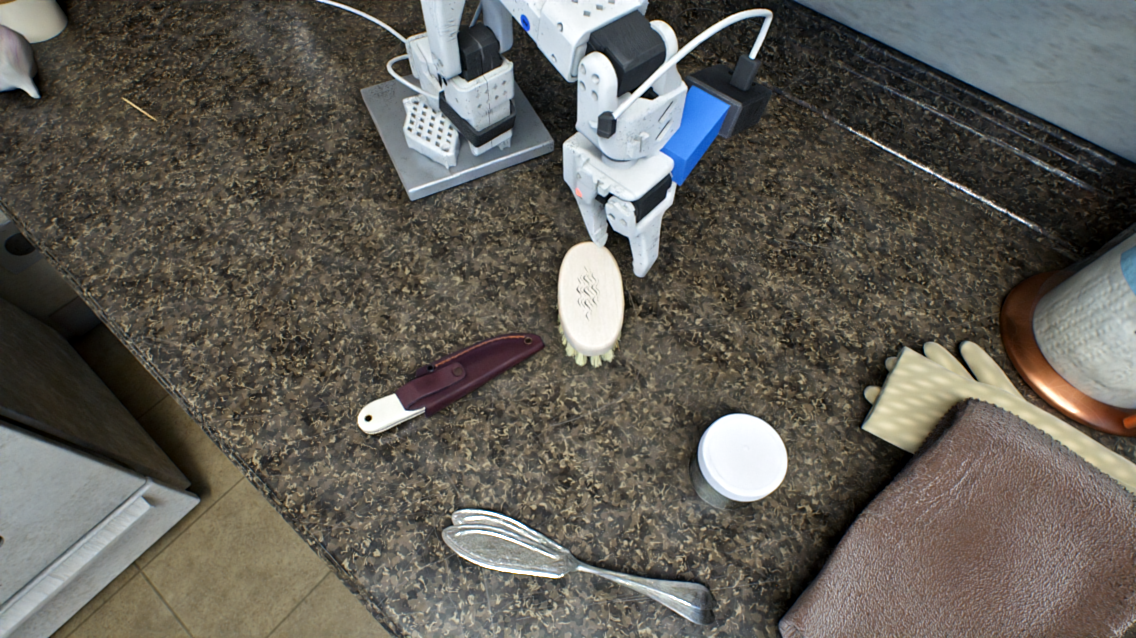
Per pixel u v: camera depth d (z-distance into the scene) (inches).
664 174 14.13
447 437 17.44
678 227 21.18
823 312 19.62
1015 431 14.84
